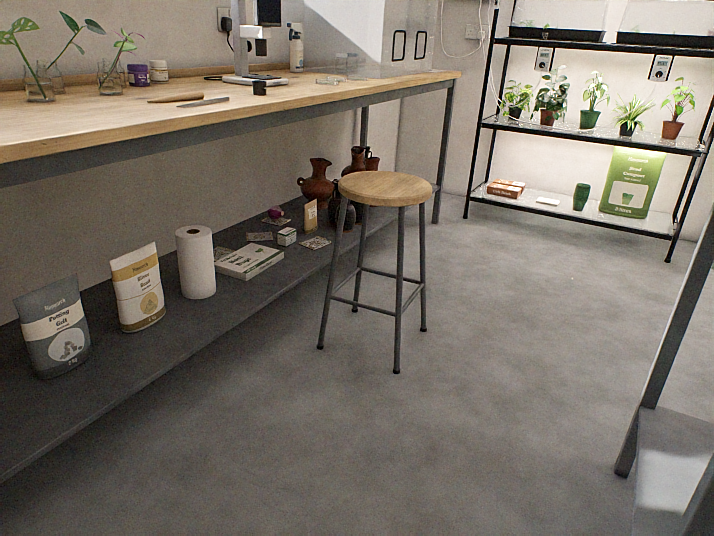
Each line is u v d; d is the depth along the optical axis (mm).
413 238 2946
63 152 974
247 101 1424
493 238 3008
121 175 1803
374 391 1702
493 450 1489
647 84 2951
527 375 1822
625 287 2503
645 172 2846
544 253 2840
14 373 1315
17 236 1537
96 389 1275
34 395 1244
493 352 1942
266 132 2452
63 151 944
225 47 2083
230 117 1305
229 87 1685
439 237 2980
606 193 2983
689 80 2849
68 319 1301
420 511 1289
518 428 1577
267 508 1275
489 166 3510
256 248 2029
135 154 1117
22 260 1569
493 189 3241
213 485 1330
